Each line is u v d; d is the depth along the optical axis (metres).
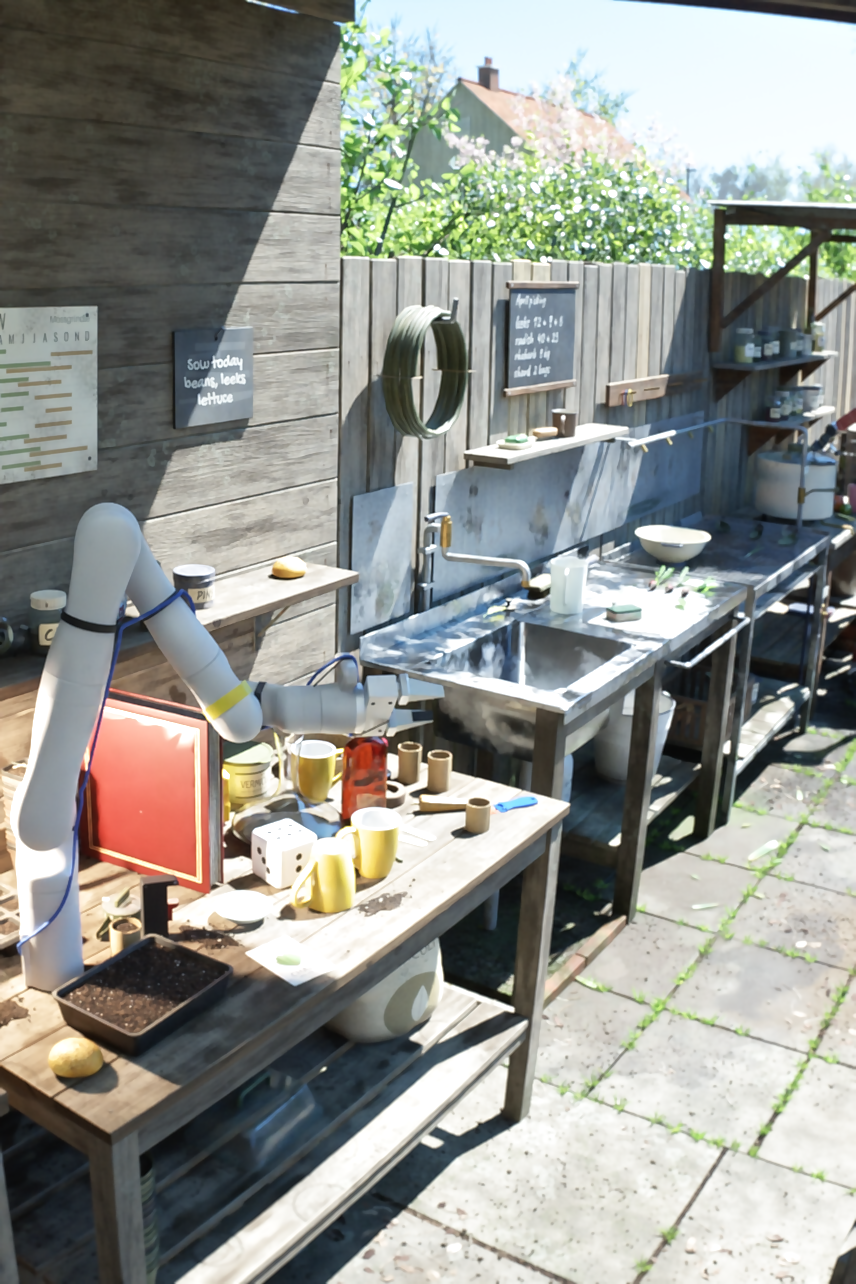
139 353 2.319
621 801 3.753
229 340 2.502
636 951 3.305
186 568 2.391
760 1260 2.084
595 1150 2.476
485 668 3.382
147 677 2.451
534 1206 2.310
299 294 2.674
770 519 5.315
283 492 2.720
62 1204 1.952
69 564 2.249
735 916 3.462
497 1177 2.409
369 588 3.191
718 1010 2.985
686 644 3.488
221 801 2.106
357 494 3.109
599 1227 2.232
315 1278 2.128
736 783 4.428
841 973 3.104
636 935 3.392
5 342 2.055
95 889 2.119
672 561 4.230
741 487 5.677
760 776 4.481
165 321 2.362
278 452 2.688
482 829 2.335
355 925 2.002
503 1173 2.420
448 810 2.445
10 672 1.986
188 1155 2.097
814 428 6.721
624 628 3.409
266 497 2.676
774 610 5.880
